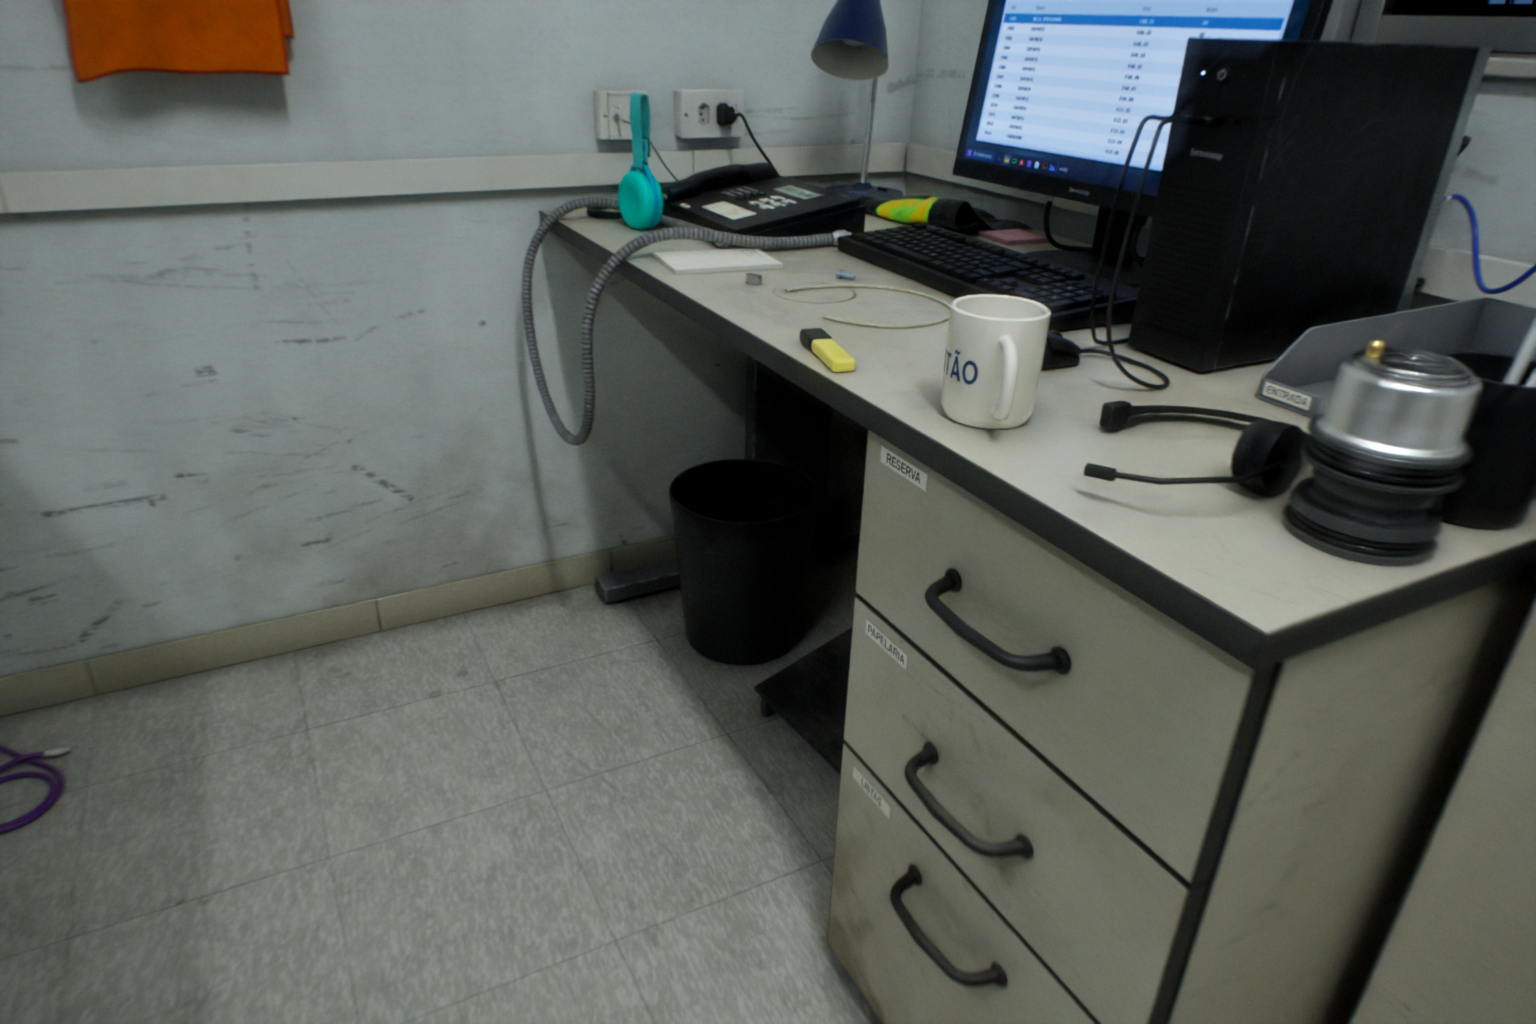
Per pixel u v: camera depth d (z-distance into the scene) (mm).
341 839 1379
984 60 1412
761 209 1484
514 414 1795
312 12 1407
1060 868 777
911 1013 1045
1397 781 744
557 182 1642
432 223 1597
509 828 1406
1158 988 705
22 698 1596
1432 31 1194
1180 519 671
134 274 1437
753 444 1946
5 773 1478
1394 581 603
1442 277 1111
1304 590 590
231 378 1553
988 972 876
